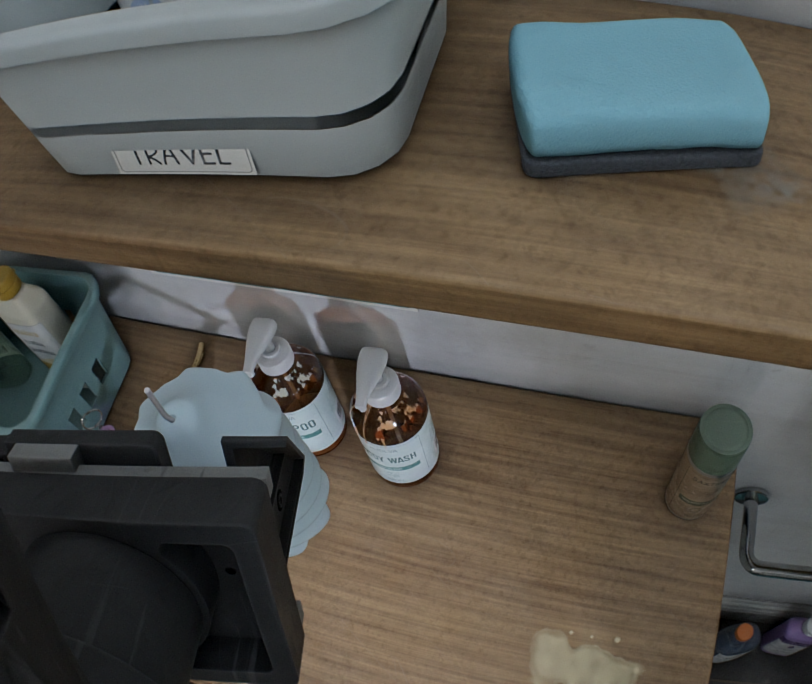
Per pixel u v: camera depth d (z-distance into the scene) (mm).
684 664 534
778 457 694
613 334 240
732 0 313
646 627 559
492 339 654
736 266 228
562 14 327
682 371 611
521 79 246
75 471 180
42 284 734
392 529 646
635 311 227
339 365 756
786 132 262
